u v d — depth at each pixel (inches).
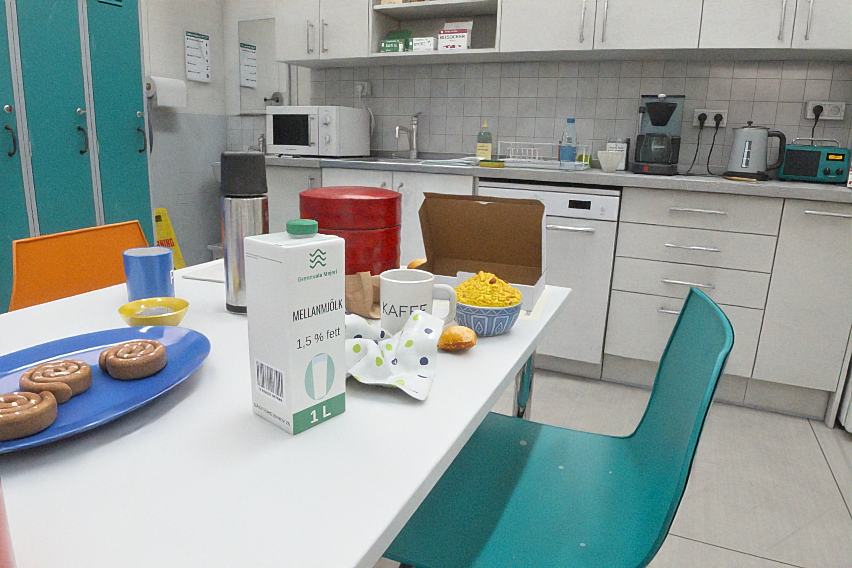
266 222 35.44
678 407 33.35
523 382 44.83
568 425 80.81
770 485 66.54
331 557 15.25
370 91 125.47
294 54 117.73
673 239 84.90
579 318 92.71
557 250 91.88
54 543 15.12
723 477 68.25
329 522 16.69
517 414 45.66
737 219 80.50
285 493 17.99
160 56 124.19
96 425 19.96
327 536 16.08
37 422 19.99
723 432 79.41
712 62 96.40
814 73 90.16
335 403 22.96
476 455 40.12
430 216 43.89
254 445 20.75
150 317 30.07
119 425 21.70
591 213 88.14
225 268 35.49
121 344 26.80
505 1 97.21
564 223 90.45
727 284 82.92
